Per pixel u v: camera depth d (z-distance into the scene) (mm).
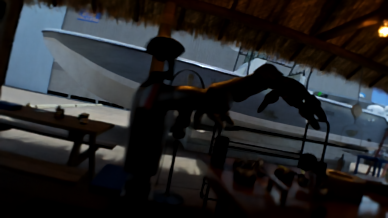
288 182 638
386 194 619
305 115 584
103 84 5103
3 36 2376
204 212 515
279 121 5340
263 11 3187
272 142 5750
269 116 5285
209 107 544
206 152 5962
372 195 610
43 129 2610
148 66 4798
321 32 3361
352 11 2953
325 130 5574
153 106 588
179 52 727
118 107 18438
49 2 3179
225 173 624
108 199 475
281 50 3779
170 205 518
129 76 4838
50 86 16674
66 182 1353
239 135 5596
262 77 607
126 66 4784
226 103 540
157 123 670
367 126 5792
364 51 3556
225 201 472
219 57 18808
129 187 727
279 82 592
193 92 553
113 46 4681
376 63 3279
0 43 2369
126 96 5195
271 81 604
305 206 442
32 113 1892
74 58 4987
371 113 5737
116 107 17605
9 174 450
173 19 2745
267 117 5281
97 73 4973
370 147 6070
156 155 682
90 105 14015
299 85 557
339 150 6131
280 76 598
